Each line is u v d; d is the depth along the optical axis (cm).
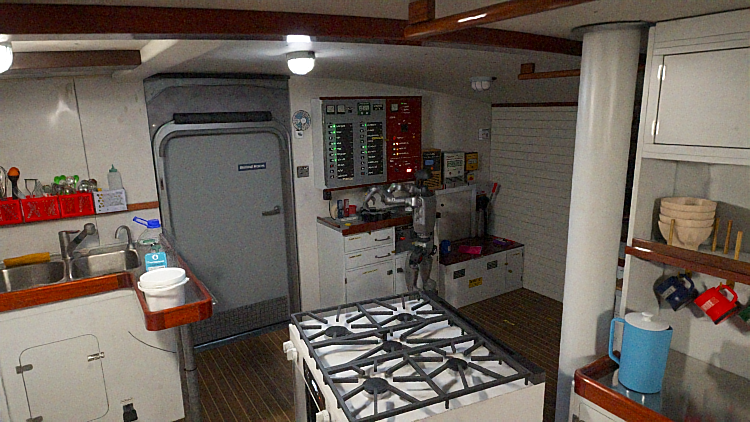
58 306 236.0
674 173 164.3
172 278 205.0
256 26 113.3
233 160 351.9
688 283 166.1
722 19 127.9
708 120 133.9
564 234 418.9
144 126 306.6
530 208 446.8
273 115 354.6
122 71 237.1
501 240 459.6
